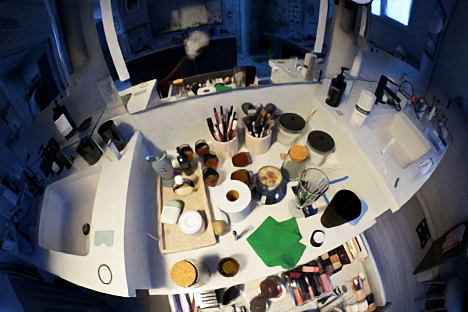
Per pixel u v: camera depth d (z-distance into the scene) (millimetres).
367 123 696
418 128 564
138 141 542
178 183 484
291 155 507
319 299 414
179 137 651
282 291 445
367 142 488
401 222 1072
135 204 453
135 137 536
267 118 583
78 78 314
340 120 561
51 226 361
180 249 424
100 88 383
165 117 559
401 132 697
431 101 765
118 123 505
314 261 496
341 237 444
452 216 520
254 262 422
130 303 776
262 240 453
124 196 389
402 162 636
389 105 673
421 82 692
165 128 596
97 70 336
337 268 466
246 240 457
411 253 834
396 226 1062
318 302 407
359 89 672
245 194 450
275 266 411
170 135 629
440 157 430
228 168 628
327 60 533
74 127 372
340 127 548
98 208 361
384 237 1029
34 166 388
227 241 463
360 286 386
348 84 635
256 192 558
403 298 549
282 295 427
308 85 605
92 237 305
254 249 436
